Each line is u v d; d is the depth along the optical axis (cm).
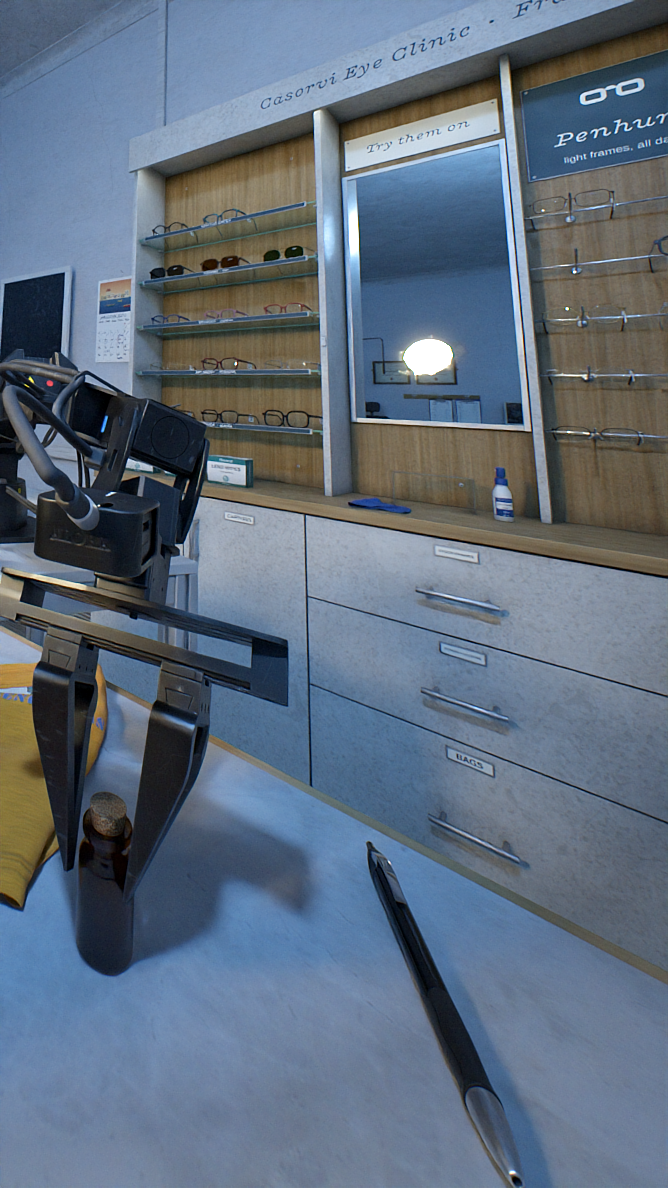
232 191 208.0
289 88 171.4
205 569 153.1
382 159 171.0
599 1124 18.6
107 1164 16.9
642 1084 19.9
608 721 95.6
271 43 209.8
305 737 128.9
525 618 105.1
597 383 129.6
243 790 34.5
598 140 135.6
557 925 26.3
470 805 106.7
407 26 175.6
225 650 145.6
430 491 149.6
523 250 135.8
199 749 25.4
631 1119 18.8
